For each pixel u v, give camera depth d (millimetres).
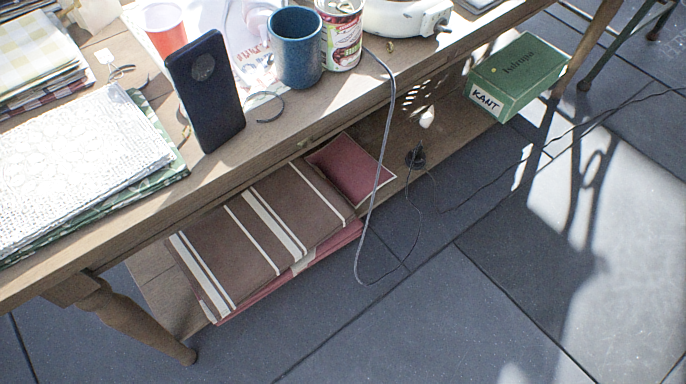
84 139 572
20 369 1161
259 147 616
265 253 1073
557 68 1437
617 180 1523
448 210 1438
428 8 698
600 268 1345
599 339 1230
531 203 1466
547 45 1497
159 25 656
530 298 1289
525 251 1371
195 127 551
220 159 604
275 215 1135
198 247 1079
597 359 1201
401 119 1457
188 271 1039
